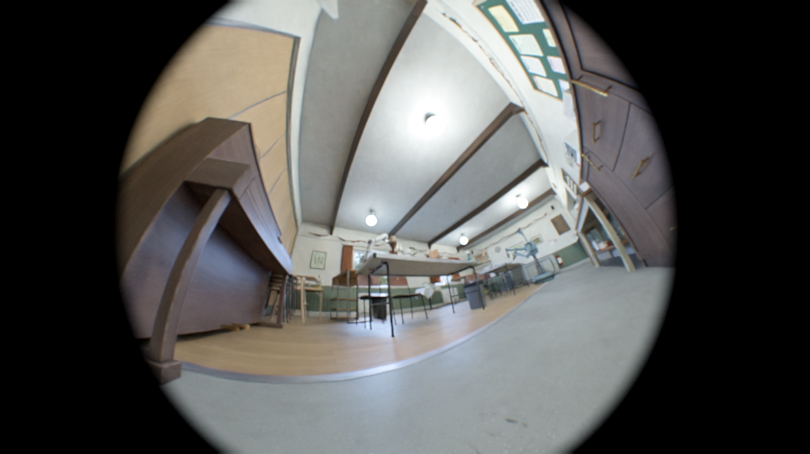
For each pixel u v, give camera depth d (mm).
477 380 253
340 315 3484
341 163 2720
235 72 374
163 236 165
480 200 4164
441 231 5807
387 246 5492
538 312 654
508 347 384
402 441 109
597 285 505
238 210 422
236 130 417
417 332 1087
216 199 290
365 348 710
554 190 3450
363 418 166
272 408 136
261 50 433
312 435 102
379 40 997
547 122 1165
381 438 116
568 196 2442
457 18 569
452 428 122
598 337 150
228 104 471
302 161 2490
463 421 132
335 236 4645
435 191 3457
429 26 842
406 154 2704
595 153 350
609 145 230
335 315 3419
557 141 1284
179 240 233
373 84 1521
